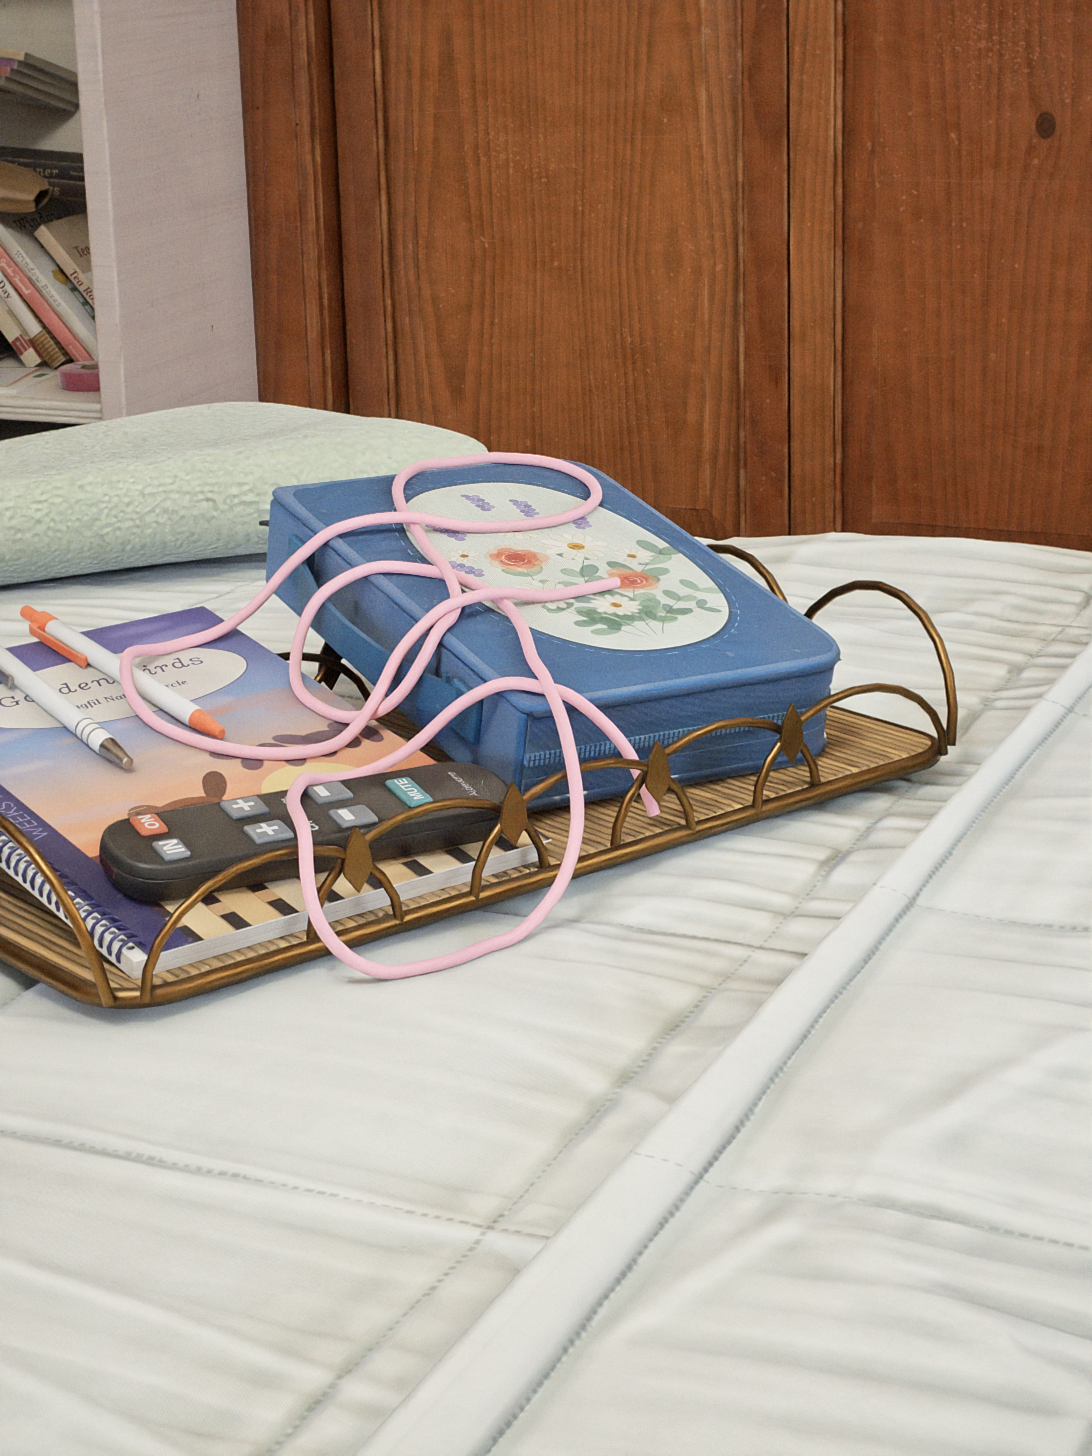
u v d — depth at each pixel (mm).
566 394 2843
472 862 1161
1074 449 2667
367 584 1311
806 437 2759
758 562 1415
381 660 1267
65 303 2838
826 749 1316
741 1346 781
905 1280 807
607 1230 840
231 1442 805
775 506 2791
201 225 2790
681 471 2820
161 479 1709
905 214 2664
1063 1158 887
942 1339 779
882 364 2713
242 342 2885
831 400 2740
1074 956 1037
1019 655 1495
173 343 2762
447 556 1327
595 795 1239
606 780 1241
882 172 2661
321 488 1392
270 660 1312
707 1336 787
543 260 2812
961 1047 956
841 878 1196
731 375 2779
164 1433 808
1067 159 2594
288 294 2880
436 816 1154
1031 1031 967
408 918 1134
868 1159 879
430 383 2895
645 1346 783
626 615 1288
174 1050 1047
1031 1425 743
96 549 1726
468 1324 865
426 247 2855
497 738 1225
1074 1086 930
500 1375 766
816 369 2736
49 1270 893
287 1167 962
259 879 1121
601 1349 784
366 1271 899
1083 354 2639
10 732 1225
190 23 2737
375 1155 970
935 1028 971
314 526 1351
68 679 1276
